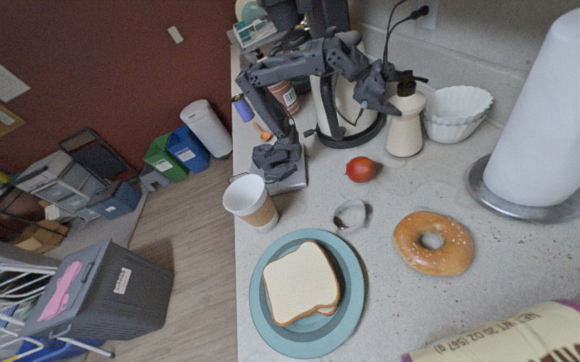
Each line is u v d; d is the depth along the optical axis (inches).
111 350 56.03
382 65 12.94
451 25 18.30
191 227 75.55
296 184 19.66
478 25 16.15
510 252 11.65
